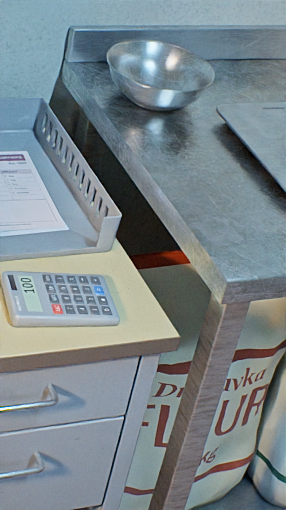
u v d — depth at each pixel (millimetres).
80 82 1884
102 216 1738
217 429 1994
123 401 1641
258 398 2015
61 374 1565
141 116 1818
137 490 2011
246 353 1948
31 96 1963
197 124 1828
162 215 1652
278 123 1829
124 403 1645
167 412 1928
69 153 1839
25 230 1718
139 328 1583
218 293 1521
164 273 1873
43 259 1676
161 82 1910
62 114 2007
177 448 1729
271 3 2027
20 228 1717
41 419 1603
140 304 1627
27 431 1608
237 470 2116
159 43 1912
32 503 1702
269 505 2173
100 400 1623
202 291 1912
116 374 1604
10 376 1533
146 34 1951
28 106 1932
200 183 1683
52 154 1900
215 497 2137
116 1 1914
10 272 1605
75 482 1709
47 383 1565
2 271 1636
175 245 2282
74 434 1645
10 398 1557
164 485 1778
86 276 1637
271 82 1998
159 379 1890
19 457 1632
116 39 1936
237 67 2024
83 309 1569
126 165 1749
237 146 1792
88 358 1545
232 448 2088
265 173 1738
